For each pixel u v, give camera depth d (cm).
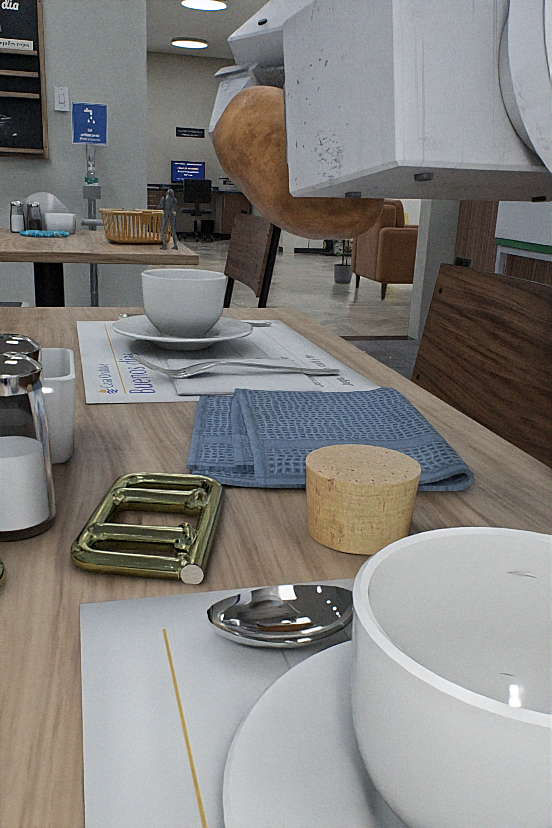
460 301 97.8
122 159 406.8
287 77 27.8
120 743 23.3
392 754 16.5
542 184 28.5
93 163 382.1
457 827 15.6
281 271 821.4
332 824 18.5
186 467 46.0
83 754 22.8
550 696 21.8
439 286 102.1
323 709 22.4
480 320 93.5
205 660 27.5
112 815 20.7
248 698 25.6
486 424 89.9
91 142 385.8
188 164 1207.5
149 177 1214.9
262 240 202.8
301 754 20.6
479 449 51.7
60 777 22.0
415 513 41.0
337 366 73.3
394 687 15.9
